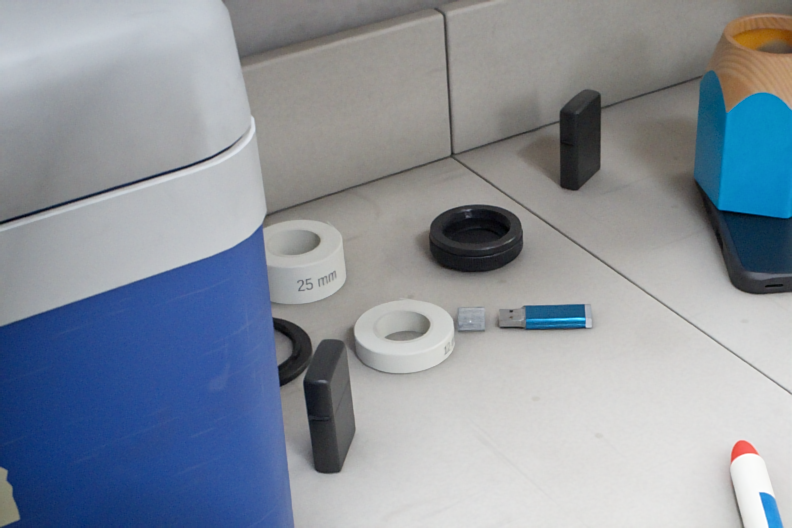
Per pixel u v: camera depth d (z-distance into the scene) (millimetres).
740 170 863
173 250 501
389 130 929
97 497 538
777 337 796
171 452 548
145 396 527
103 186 474
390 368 770
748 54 826
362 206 917
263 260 544
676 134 995
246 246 525
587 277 847
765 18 867
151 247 495
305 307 824
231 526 585
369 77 900
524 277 848
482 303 826
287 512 614
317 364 681
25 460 511
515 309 810
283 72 863
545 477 702
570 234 887
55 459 518
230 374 546
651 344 792
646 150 976
